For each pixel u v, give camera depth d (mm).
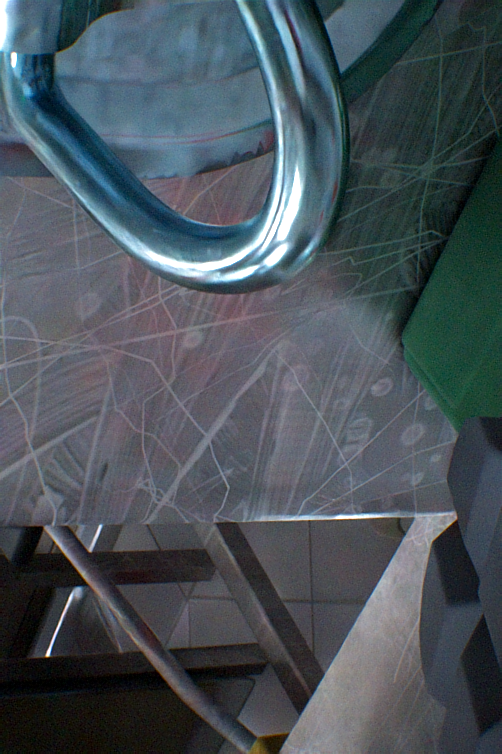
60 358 260
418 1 236
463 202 276
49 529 899
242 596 1220
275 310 274
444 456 323
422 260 281
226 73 232
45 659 1102
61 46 201
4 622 1701
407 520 855
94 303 255
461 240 275
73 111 205
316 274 272
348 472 312
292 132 158
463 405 274
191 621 1450
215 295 265
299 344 282
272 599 1211
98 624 1462
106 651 1447
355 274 276
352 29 235
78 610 1492
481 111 263
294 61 156
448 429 317
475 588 87
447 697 90
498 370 267
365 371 295
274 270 169
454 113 261
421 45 248
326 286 275
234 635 1386
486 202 269
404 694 655
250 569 1231
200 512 301
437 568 92
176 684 833
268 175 253
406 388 303
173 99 231
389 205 269
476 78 258
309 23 156
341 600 1254
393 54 242
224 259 174
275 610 1202
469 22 249
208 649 1176
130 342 264
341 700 693
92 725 1171
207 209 252
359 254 273
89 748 1190
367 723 676
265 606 1201
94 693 1147
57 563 1189
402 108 255
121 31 220
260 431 293
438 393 280
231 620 1391
